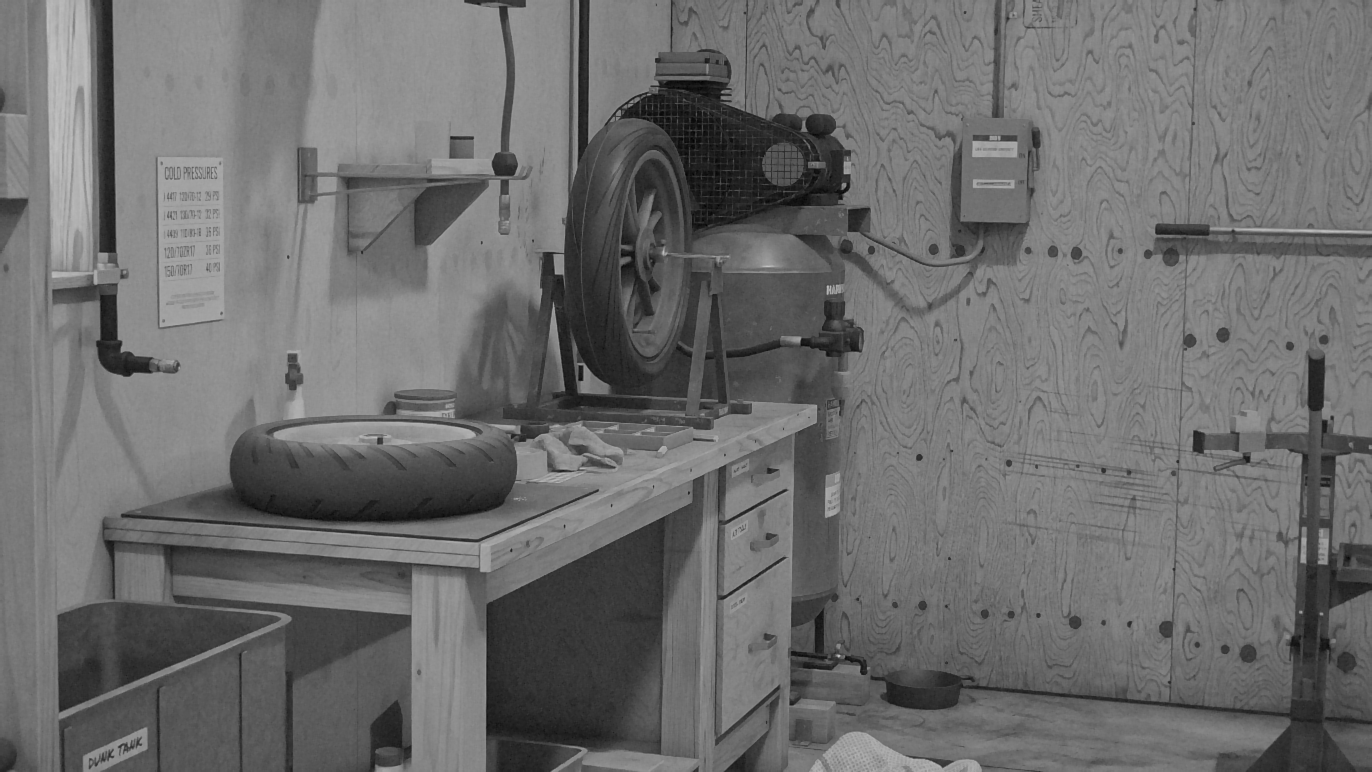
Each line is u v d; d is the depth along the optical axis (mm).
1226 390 5743
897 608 6072
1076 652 5931
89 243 3401
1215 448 4976
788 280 5415
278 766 3230
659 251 4803
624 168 4611
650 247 4820
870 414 6042
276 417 4001
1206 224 5674
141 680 2854
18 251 2313
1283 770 5144
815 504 5530
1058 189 5826
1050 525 5919
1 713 2376
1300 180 5636
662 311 4994
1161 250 5759
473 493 3465
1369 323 5618
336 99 4173
